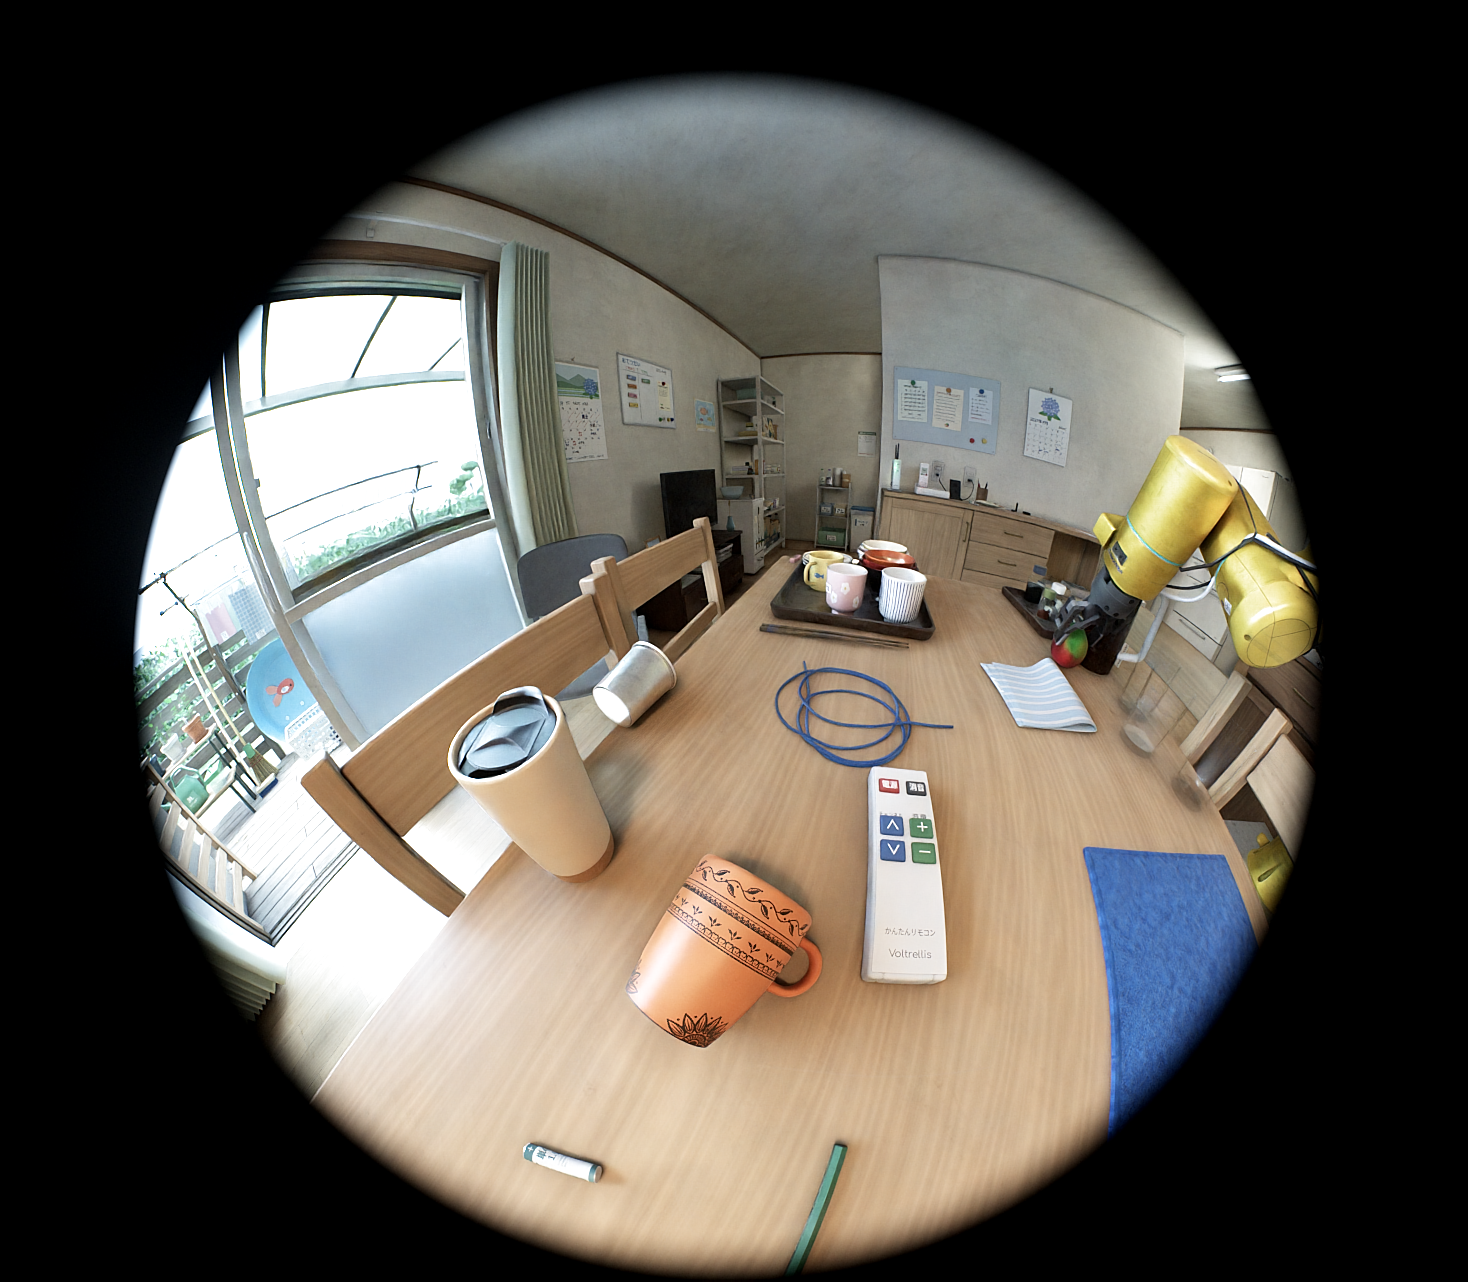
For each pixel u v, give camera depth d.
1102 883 0.153
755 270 1.364
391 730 0.214
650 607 2.226
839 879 0.223
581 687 1.013
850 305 1.757
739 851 0.250
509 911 0.197
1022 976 0.128
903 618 0.522
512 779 0.146
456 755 0.159
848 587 0.541
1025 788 0.260
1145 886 0.130
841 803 0.281
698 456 2.592
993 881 0.194
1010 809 0.245
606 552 1.258
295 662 0.539
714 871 0.166
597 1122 0.084
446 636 1.118
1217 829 0.121
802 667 0.467
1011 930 0.158
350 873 0.714
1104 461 1.121
